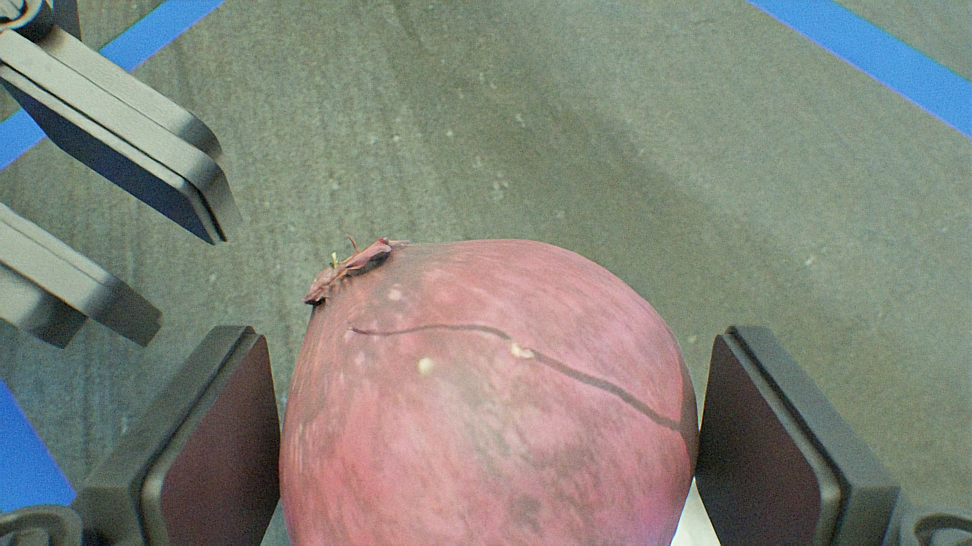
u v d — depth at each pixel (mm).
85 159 123
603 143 423
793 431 77
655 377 96
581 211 406
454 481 82
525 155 425
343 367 94
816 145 409
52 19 111
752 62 437
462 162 427
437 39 469
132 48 494
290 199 429
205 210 113
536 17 469
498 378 86
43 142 467
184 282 412
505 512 82
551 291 96
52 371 397
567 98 439
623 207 405
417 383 87
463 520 81
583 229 401
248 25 492
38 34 108
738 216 395
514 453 83
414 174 427
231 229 127
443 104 447
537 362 88
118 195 443
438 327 91
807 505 72
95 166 124
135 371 392
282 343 391
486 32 467
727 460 97
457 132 437
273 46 481
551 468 84
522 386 86
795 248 384
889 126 409
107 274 98
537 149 426
